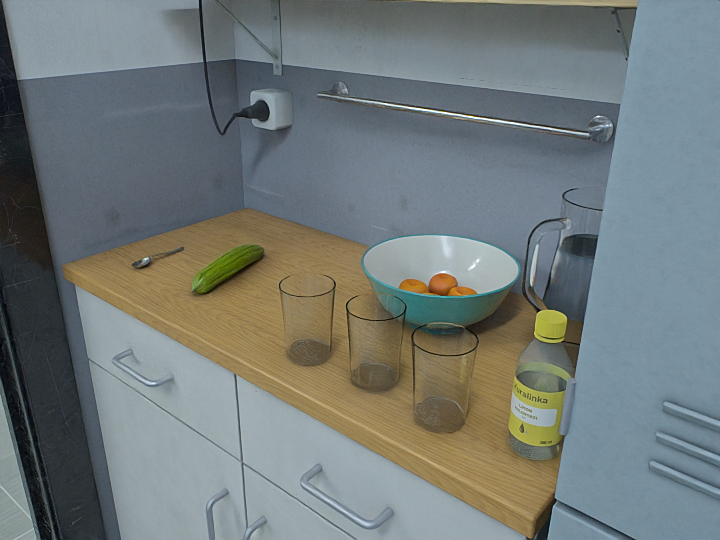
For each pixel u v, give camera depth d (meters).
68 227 1.109
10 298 1.049
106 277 1.046
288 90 1.212
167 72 1.175
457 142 1.007
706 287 0.402
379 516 0.719
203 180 1.301
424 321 0.840
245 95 1.294
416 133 1.052
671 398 0.438
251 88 1.276
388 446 0.683
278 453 0.849
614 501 0.492
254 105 1.188
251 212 1.348
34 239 1.054
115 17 1.074
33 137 1.024
